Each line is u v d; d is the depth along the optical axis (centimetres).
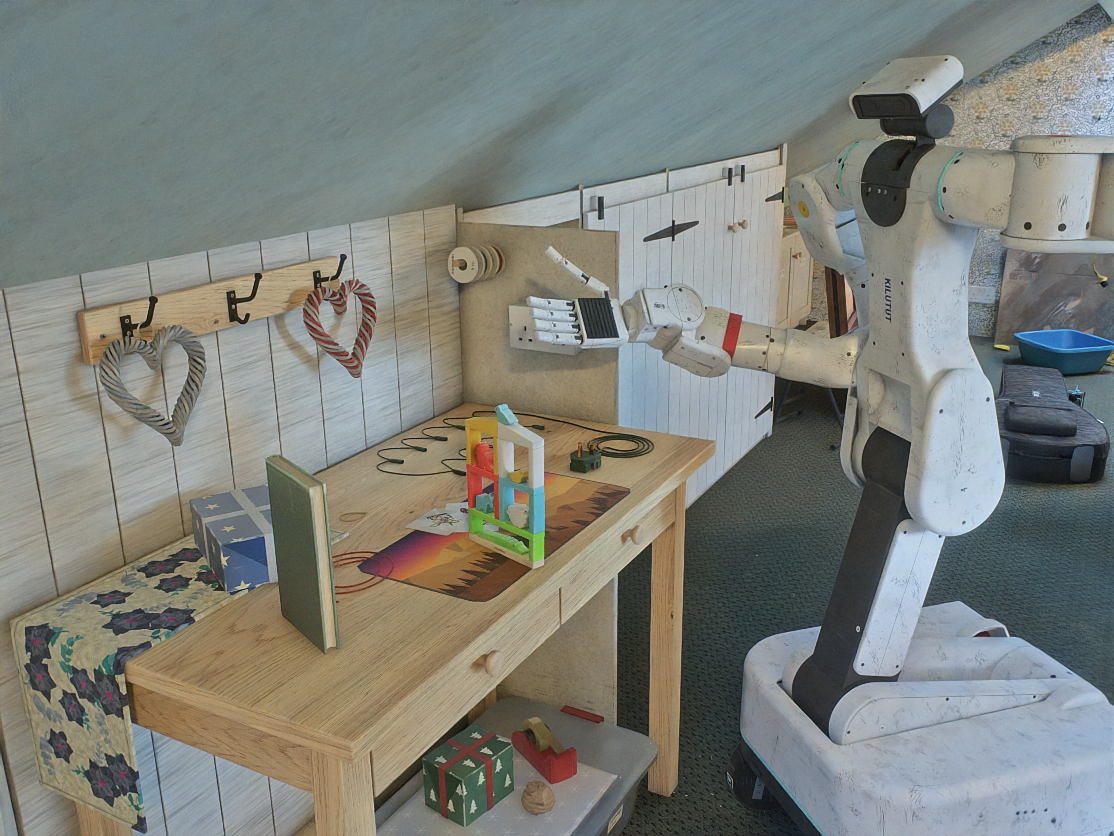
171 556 146.8
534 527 140.1
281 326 167.7
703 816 205.5
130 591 136.8
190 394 142.0
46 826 141.2
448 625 127.9
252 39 98.7
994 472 156.7
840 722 165.6
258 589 137.7
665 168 299.7
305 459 177.2
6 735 133.9
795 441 417.1
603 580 166.5
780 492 365.9
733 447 381.5
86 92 92.1
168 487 151.7
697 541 328.0
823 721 169.8
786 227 570.8
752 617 281.2
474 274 194.8
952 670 189.3
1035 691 175.3
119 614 130.9
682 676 253.9
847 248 169.9
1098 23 513.2
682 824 203.4
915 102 139.3
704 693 246.7
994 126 548.1
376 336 189.6
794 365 171.6
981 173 133.4
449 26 120.3
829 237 168.2
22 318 127.8
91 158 104.7
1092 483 369.8
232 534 136.5
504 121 168.8
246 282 157.1
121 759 125.1
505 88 152.8
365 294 174.2
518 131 179.0
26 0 75.5
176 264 147.4
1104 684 248.0
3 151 94.3
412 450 189.1
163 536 152.2
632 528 174.2
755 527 337.7
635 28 158.1
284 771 118.8
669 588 196.9
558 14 135.1
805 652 179.5
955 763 160.0
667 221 298.4
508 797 188.2
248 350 162.0
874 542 165.6
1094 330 539.8
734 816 205.4
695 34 179.2
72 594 136.2
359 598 134.9
